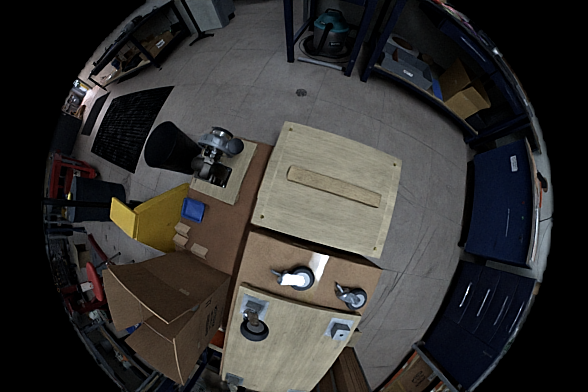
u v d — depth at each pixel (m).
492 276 0.489
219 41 0.987
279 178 0.485
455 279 0.874
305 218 0.480
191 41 0.999
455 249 0.906
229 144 0.598
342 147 0.488
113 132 0.947
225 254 0.786
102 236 0.917
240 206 0.794
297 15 1.002
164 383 0.223
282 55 0.968
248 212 0.793
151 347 0.354
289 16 0.529
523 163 0.277
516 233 0.337
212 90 0.957
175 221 0.771
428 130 0.942
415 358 0.751
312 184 0.458
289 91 0.952
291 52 0.856
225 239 0.788
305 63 0.963
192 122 0.947
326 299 0.443
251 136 0.939
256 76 0.959
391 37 0.695
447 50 0.553
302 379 0.399
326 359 0.404
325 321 0.411
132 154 0.934
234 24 1.002
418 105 0.950
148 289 0.358
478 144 0.824
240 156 0.766
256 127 0.942
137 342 0.320
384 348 0.878
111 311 0.273
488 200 0.645
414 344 0.857
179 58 0.986
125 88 0.991
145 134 0.940
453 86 0.600
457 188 0.924
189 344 0.362
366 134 0.938
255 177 0.799
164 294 0.392
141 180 0.934
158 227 0.636
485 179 0.689
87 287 0.372
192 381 0.467
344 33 0.736
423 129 0.942
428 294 0.895
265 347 0.407
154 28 0.612
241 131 0.941
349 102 0.948
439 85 0.755
